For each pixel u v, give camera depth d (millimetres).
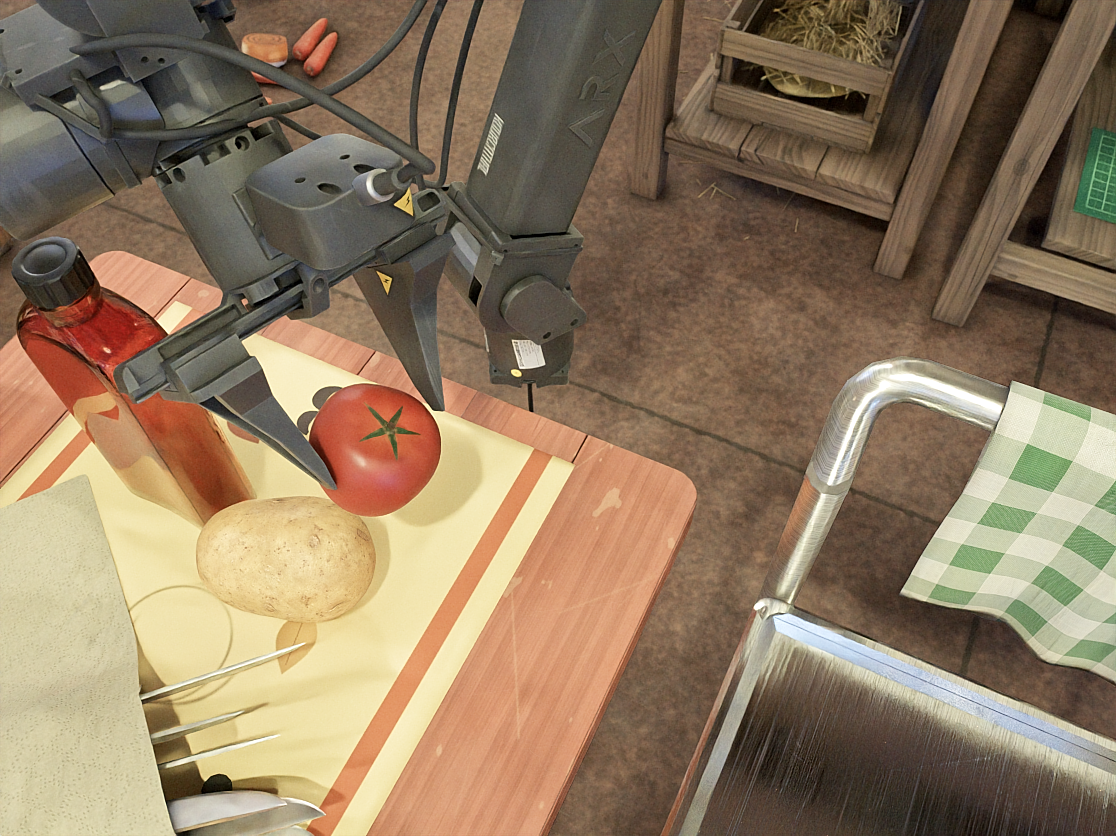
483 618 558
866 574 1409
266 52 2062
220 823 462
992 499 481
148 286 712
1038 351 1645
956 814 502
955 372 458
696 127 1719
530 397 854
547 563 578
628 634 552
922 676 537
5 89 345
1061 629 537
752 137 1702
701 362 1639
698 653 1343
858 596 1389
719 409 1582
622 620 557
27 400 653
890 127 1715
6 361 673
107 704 496
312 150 355
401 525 594
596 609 561
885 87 1555
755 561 1423
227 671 506
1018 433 443
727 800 508
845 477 472
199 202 381
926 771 515
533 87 483
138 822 449
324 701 531
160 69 342
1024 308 1702
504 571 575
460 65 502
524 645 549
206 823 449
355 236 336
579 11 447
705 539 1445
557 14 459
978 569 534
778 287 1736
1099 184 1592
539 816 495
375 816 495
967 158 1934
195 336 398
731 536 1448
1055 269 1514
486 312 556
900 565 1416
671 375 1624
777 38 1715
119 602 564
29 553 584
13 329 1701
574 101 480
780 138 1699
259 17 2249
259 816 462
